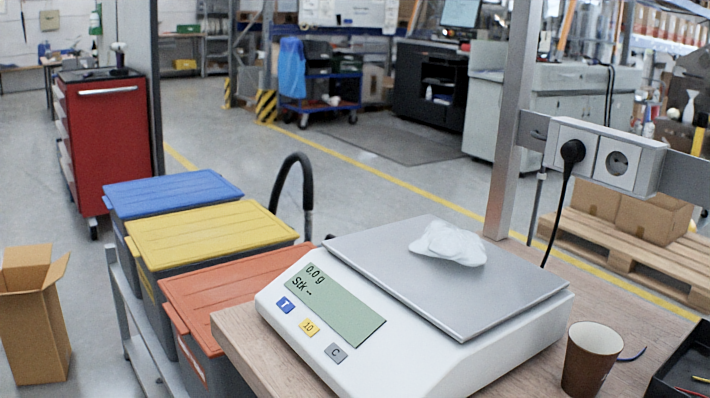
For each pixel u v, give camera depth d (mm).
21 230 2837
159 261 1123
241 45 10256
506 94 905
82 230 2905
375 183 4014
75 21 8166
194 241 1229
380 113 6786
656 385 533
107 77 2544
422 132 5836
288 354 634
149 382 1611
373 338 571
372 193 3792
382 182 4046
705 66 3198
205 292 1015
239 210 1436
